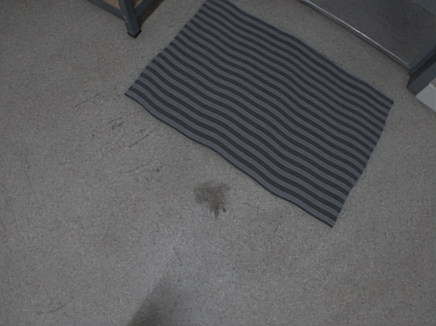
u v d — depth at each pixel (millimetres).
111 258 898
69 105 1001
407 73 1125
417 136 1063
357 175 1000
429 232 981
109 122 996
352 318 901
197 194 962
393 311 912
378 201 995
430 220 992
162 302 879
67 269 879
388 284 932
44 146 962
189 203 953
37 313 839
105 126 992
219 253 925
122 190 948
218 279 906
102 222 921
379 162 1027
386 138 1051
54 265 879
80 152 967
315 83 1073
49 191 930
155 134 997
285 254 936
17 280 857
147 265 902
